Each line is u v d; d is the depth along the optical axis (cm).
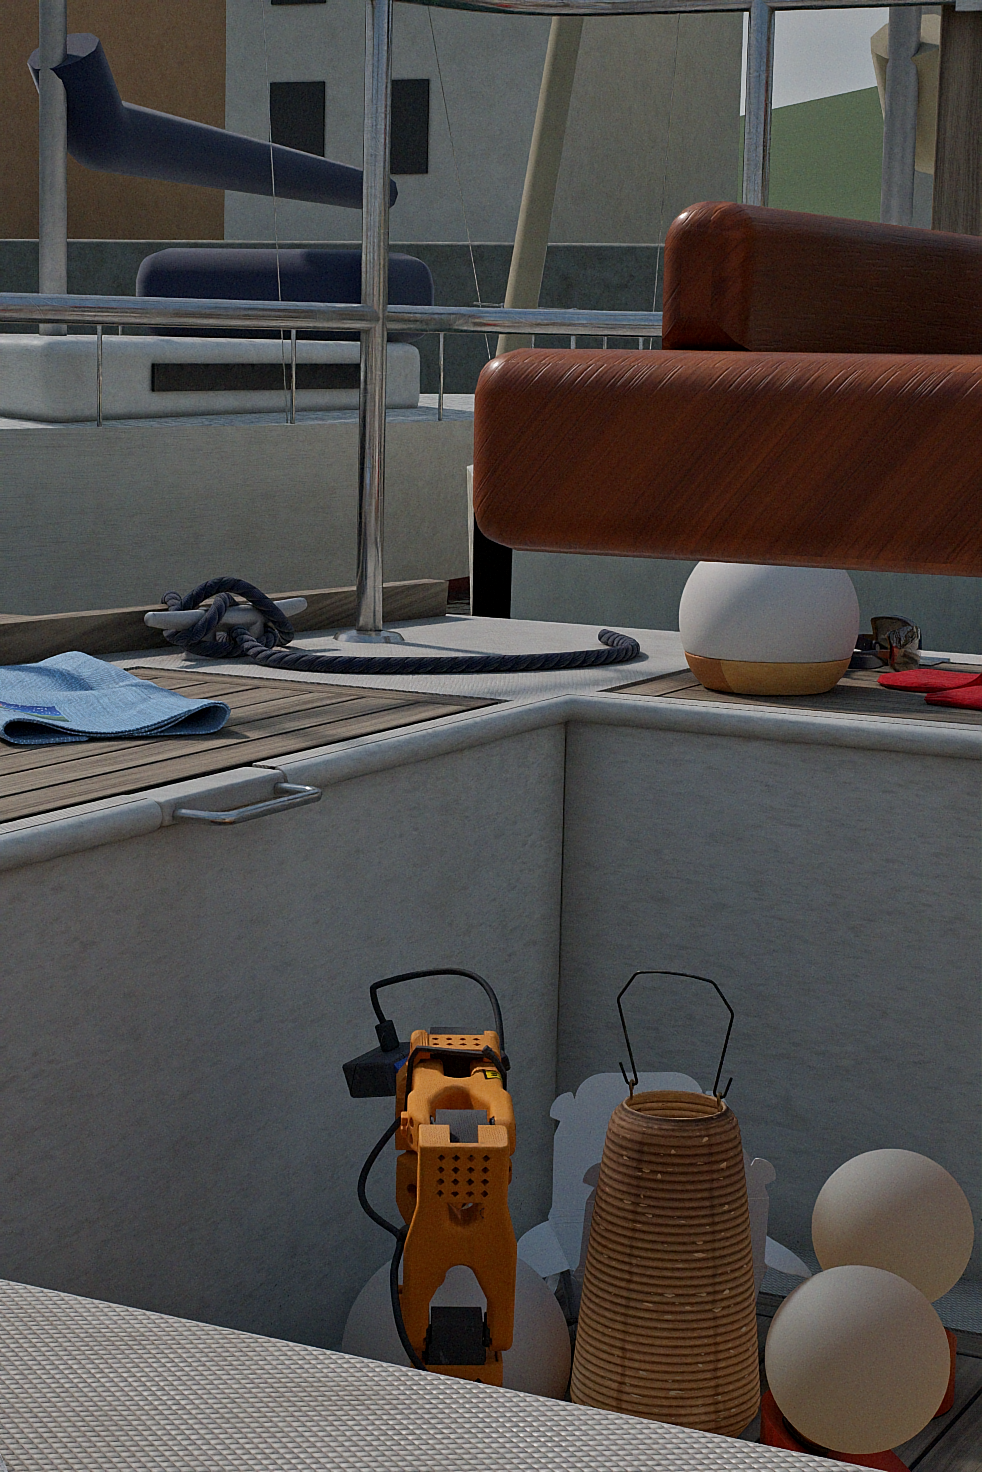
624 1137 169.4
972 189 247.0
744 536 28.3
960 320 40.5
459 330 261.2
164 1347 78.6
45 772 178.1
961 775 208.7
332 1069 193.6
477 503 29.7
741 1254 170.3
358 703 214.4
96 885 165.7
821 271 35.2
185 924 174.9
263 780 179.6
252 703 213.2
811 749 214.0
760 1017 218.7
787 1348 160.9
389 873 198.6
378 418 254.6
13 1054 159.6
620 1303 169.2
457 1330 155.5
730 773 217.3
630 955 223.3
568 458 29.1
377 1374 77.0
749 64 252.5
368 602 256.9
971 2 241.7
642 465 28.7
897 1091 214.1
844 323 36.1
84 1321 80.5
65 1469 70.1
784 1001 217.6
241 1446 71.8
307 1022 189.9
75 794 170.3
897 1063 213.9
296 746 191.9
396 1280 153.9
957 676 233.9
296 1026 188.6
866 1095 215.4
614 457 28.8
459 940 209.6
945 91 247.0
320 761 187.0
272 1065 186.2
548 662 238.2
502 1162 150.8
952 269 40.0
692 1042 221.7
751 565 222.8
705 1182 168.3
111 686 213.7
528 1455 71.7
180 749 189.1
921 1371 159.3
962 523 27.2
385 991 199.7
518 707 214.6
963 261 40.4
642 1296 168.5
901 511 27.5
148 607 247.8
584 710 221.6
